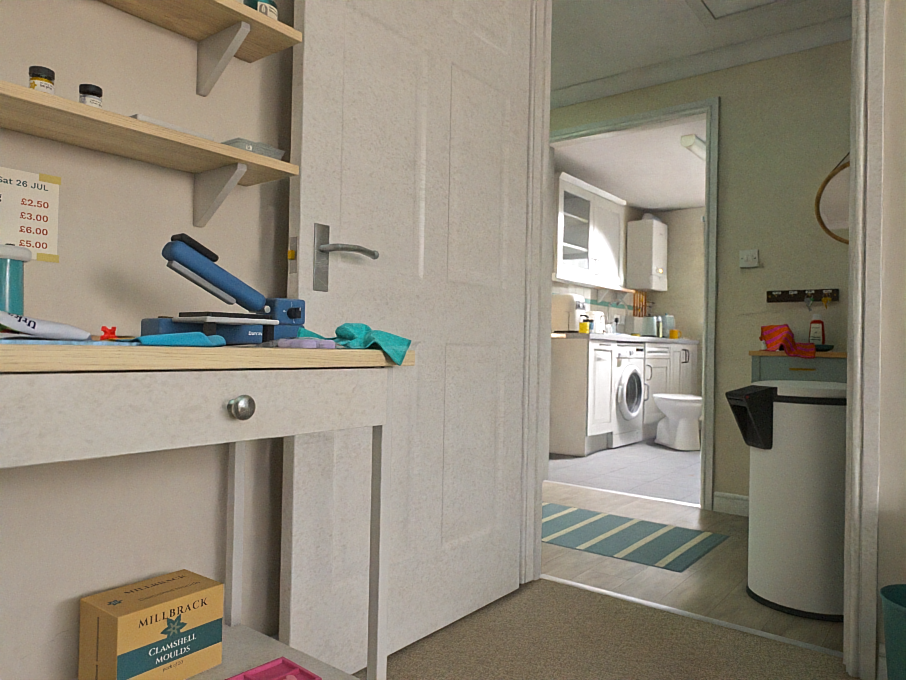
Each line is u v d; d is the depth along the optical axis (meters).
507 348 2.070
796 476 1.988
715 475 3.282
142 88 1.300
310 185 1.443
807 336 3.044
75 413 0.732
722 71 3.306
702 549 2.619
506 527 2.074
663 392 6.034
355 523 1.561
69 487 1.200
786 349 2.820
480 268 1.953
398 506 1.679
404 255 1.688
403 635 1.696
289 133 1.582
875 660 1.584
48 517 1.173
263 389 0.927
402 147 1.679
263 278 1.527
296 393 0.973
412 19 1.703
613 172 5.547
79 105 1.035
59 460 0.719
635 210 6.960
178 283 1.363
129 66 1.279
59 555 1.188
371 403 1.096
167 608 1.146
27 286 1.143
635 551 2.574
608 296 6.436
